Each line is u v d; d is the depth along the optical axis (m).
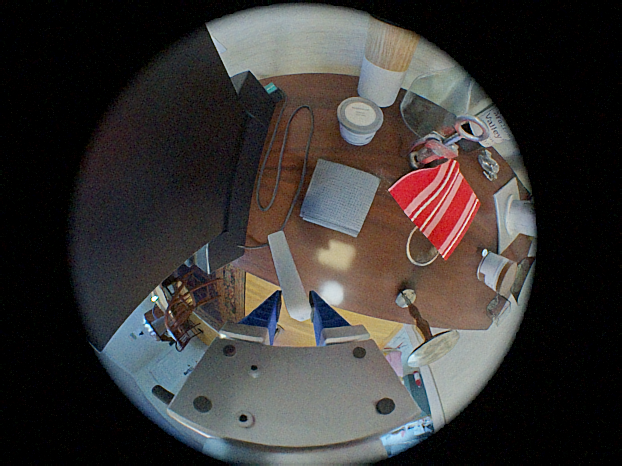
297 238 0.299
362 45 0.085
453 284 0.207
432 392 0.236
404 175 0.205
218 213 0.213
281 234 0.157
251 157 0.249
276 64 0.194
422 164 0.164
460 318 0.205
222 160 0.171
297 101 0.219
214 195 0.181
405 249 0.237
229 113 0.128
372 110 0.144
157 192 0.069
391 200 0.226
